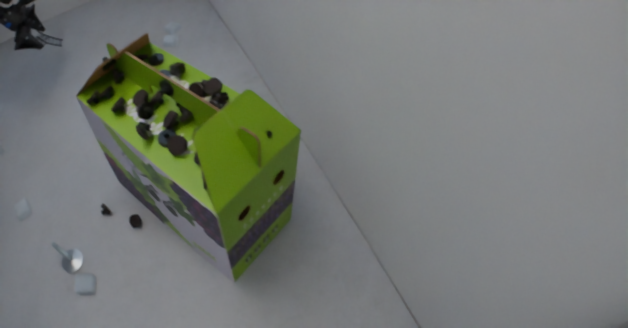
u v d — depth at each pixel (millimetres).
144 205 696
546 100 256
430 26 348
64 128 788
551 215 292
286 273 657
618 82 183
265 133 462
